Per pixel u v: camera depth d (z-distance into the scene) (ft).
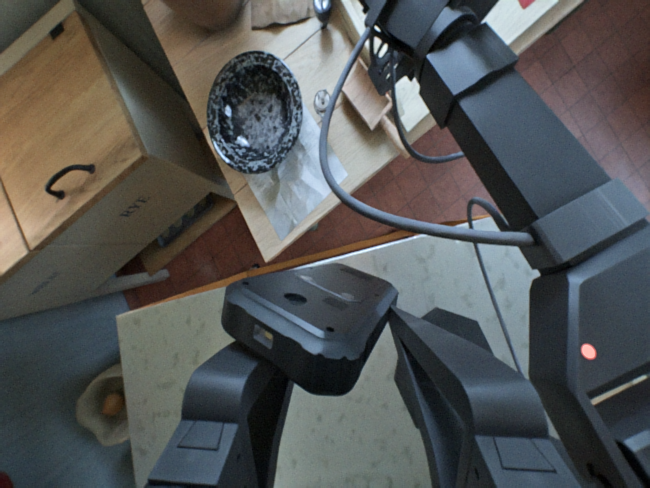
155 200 2.395
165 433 1.569
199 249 4.448
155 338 1.598
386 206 4.262
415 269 1.509
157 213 2.595
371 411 1.493
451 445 0.269
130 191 2.072
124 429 2.838
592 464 0.305
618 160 4.047
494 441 0.186
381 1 0.566
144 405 1.585
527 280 1.465
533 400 0.189
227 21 1.701
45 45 1.878
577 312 0.303
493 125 0.419
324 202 1.691
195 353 1.577
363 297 0.369
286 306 0.259
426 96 0.532
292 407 1.524
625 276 0.301
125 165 1.796
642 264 0.301
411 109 1.612
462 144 0.478
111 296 4.034
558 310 0.328
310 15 1.741
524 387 0.195
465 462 0.203
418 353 0.301
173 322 1.595
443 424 0.286
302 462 1.507
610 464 0.266
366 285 0.454
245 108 1.744
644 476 0.252
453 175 4.209
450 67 0.463
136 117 1.949
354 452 1.490
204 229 3.981
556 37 4.189
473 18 0.473
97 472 2.880
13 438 2.428
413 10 0.521
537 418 0.185
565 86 4.148
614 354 0.283
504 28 1.594
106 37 2.103
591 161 0.368
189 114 3.355
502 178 0.404
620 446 0.268
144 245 2.952
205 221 3.986
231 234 4.421
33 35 1.888
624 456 0.267
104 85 1.833
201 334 1.580
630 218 0.329
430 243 1.510
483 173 0.446
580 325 0.299
